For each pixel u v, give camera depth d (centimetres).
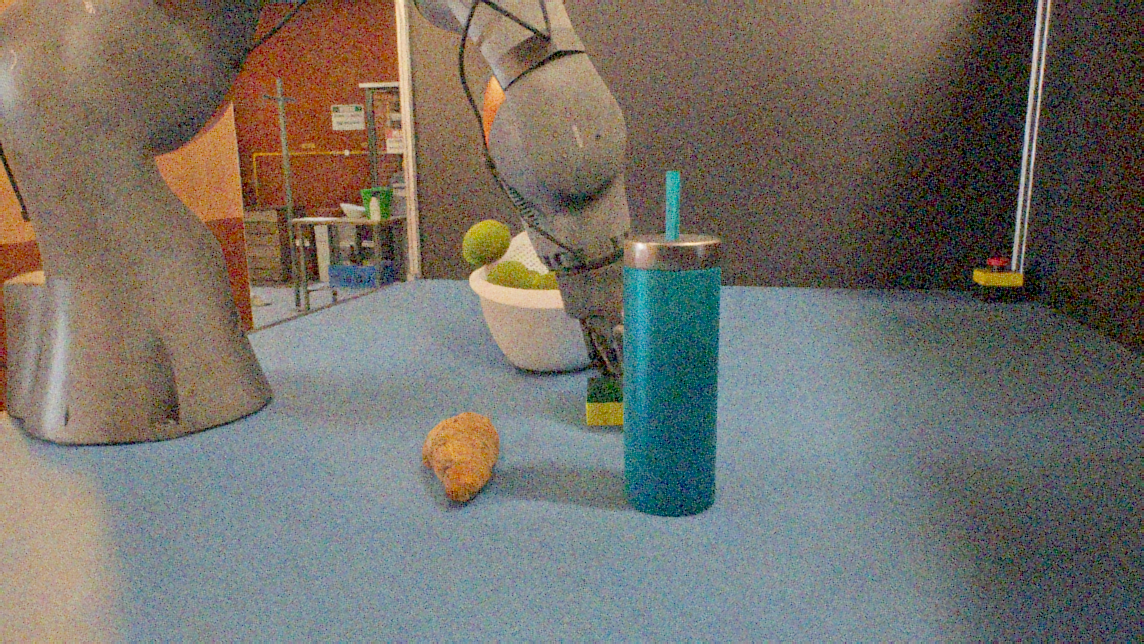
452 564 52.5
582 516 59.4
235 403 82.8
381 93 774.5
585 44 165.1
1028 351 108.0
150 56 74.5
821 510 59.9
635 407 58.7
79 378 76.3
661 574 50.9
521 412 84.4
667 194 57.5
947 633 44.2
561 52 66.0
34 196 74.1
